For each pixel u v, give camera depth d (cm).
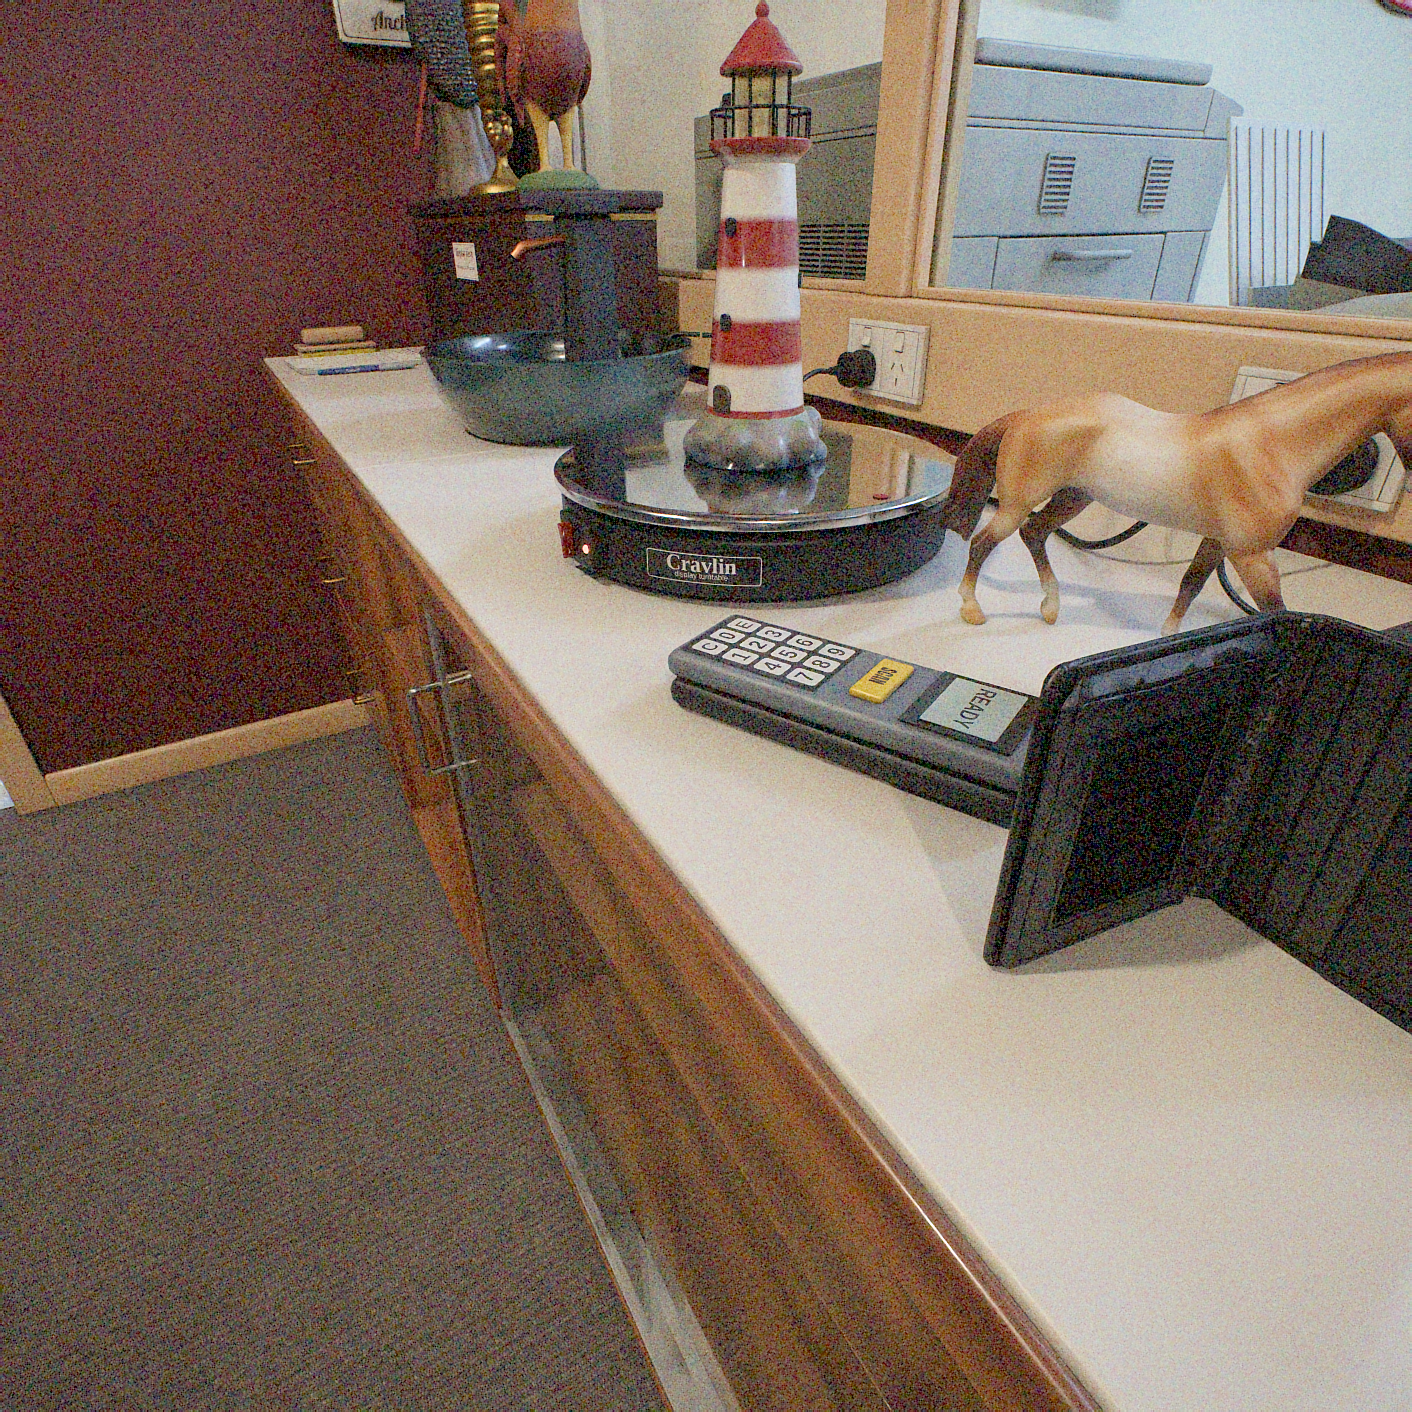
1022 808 21.9
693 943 27.2
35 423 138.8
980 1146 20.3
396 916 137.0
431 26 125.3
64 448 142.1
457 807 91.4
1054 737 20.7
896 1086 21.8
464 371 79.9
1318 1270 17.8
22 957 130.2
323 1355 83.7
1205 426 35.7
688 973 28.4
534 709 39.0
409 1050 114.6
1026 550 57.0
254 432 155.3
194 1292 88.8
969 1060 22.4
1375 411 32.4
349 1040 116.1
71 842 154.7
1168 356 60.8
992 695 33.3
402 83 144.1
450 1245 92.6
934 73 77.0
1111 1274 17.8
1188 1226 18.6
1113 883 25.0
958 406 79.1
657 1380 73.5
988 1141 20.4
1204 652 21.7
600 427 84.2
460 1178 99.1
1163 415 37.1
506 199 104.3
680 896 28.0
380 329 158.5
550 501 68.5
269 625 171.3
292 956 129.7
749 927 26.7
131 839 155.2
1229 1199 19.1
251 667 173.1
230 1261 91.4
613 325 88.0
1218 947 25.8
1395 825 21.9
